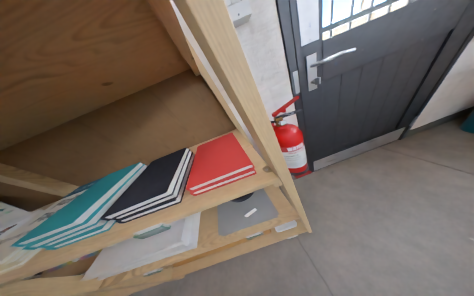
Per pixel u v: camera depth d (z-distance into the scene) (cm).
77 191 42.1
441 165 64.8
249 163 19.8
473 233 43.2
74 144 38.6
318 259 51.3
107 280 40.1
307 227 49.0
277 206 41.0
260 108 10.1
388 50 43.4
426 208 52.9
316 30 34.7
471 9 40.6
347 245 51.8
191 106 39.1
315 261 51.2
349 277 44.6
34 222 31.1
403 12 36.8
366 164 80.8
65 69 14.0
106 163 45.5
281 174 17.7
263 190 46.8
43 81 14.4
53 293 32.5
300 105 49.8
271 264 55.3
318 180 83.4
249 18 29.0
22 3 7.2
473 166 59.6
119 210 19.3
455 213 48.7
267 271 53.8
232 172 20.3
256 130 11.5
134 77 23.6
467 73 59.2
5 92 13.7
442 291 36.5
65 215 22.2
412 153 76.0
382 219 54.9
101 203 23.4
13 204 48.1
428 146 76.2
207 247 37.7
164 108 37.7
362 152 87.3
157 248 35.1
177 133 44.1
